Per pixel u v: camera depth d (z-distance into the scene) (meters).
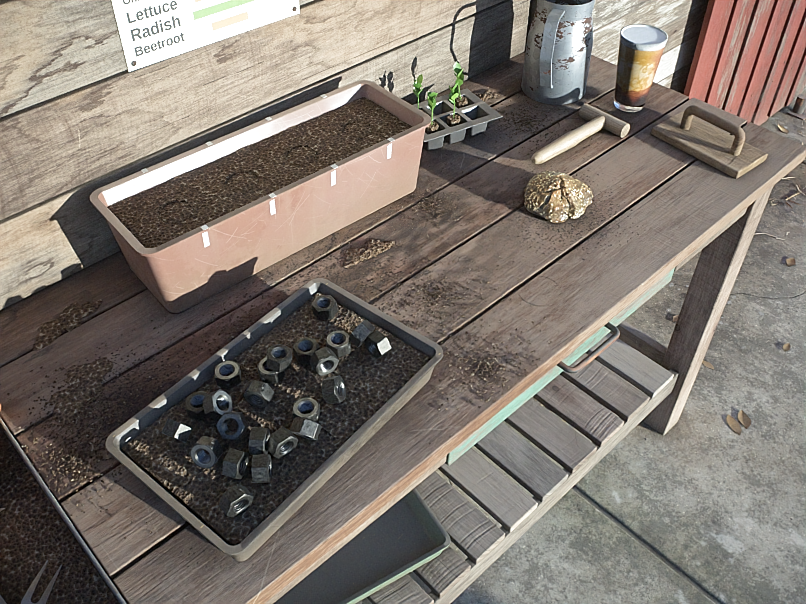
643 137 1.445
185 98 1.153
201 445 0.863
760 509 1.838
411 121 1.262
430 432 0.965
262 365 0.965
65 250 1.145
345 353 0.998
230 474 0.851
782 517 1.822
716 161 1.362
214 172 1.171
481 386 1.017
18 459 1.020
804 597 1.681
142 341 1.078
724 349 2.209
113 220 1.049
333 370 0.980
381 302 1.131
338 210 1.214
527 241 1.229
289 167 1.179
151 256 1.013
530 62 1.506
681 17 2.224
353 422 0.926
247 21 1.156
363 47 1.351
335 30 1.286
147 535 0.864
